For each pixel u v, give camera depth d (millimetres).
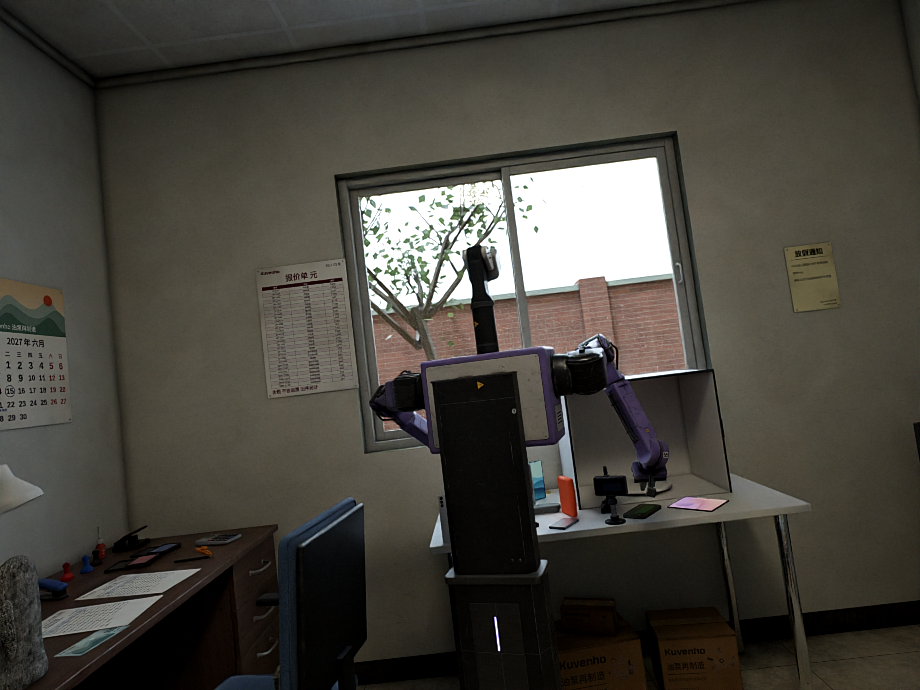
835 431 2458
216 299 2575
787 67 2566
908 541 2420
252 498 2513
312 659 1291
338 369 2533
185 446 2536
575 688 2025
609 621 2090
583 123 2577
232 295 2574
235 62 2616
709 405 2140
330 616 1395
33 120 2240
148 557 2078
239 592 2053
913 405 2455
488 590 1257
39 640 1227
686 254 2585
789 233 2518
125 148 2632
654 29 2595
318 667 1319
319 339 2544
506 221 2665
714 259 2520
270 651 2158
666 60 2584
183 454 2534
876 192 2518
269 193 2599
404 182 2693
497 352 1402
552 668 1228
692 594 2433
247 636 2074
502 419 1272
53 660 1298
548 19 2585
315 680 1301
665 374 2087
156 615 1518
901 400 2458
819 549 2429
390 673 2448
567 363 1411
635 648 2057
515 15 2539
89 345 2407
